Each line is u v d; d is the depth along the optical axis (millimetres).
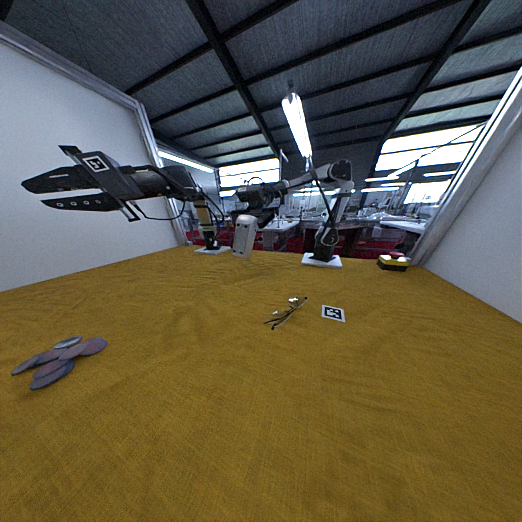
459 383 185
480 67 4046
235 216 412
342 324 284
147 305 358
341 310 323
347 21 3207
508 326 269
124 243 709
